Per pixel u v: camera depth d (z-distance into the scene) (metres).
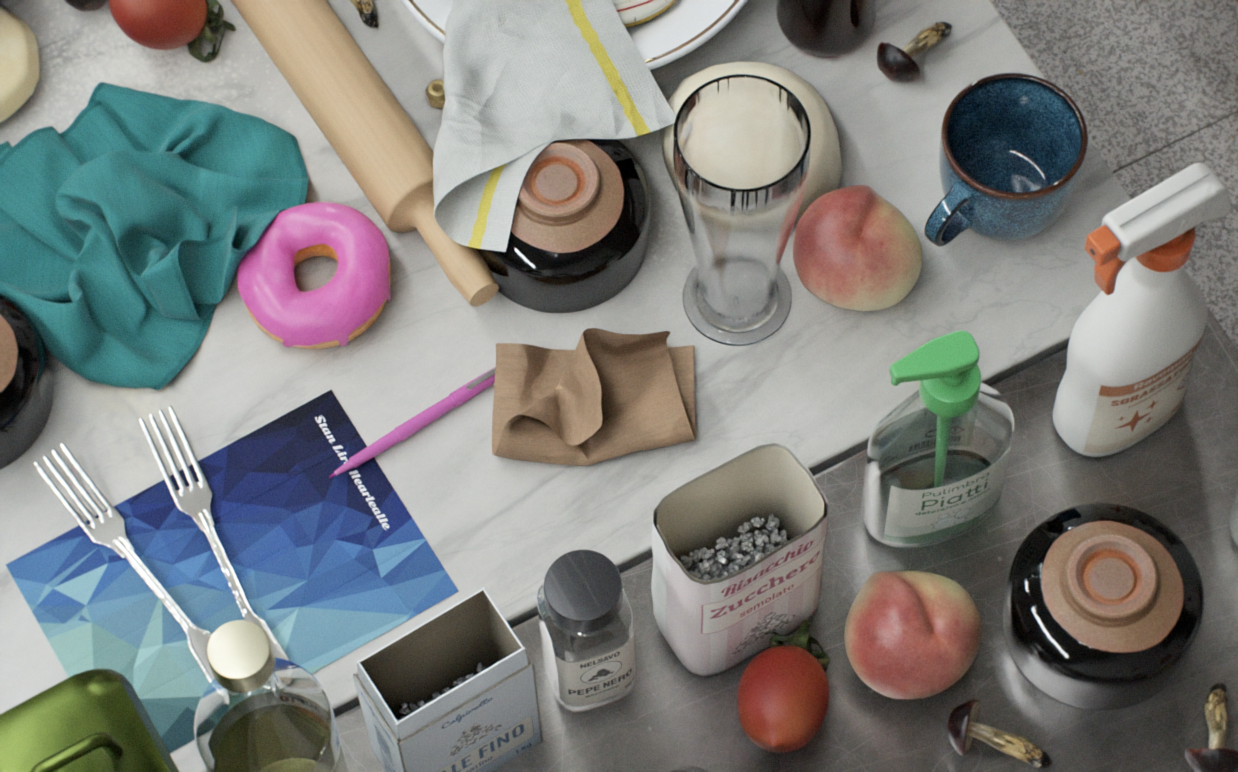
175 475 2.018
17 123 2.146
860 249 2.008
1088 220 2.096
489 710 1.841
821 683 1.900
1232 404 2.032
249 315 2.075
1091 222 2.095
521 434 2.001
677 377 2.043
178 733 1.943
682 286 2.079
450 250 2.050
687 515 1.885
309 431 2.035
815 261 2.017
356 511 2.009
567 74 2.096
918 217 2.099
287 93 2.152
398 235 2.100
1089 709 1.939
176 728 1.945
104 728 1.653
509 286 2.055
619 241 2.031
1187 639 1.903
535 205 2.021
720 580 1.823
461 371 2.054
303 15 2.117
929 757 1.928
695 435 2.022
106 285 2.071
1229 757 1.890
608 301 2.075
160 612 1.980
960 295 2.072
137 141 2.130
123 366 2.042
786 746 1.890
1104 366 1.908
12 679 1.962
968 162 2.104
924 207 2.103
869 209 2.019
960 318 2.064
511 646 1.853
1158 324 1.884
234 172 2.119
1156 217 1.782
